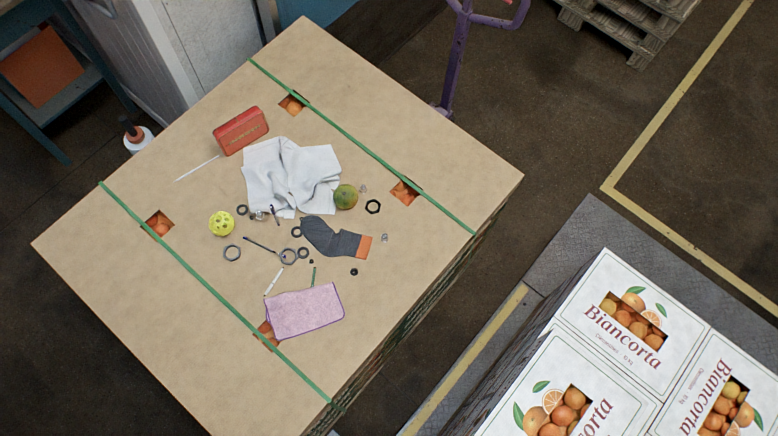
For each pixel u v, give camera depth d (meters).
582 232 2.577
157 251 1.637
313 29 1.977
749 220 2.642
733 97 2.926
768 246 2.591
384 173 1.755
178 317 1.562
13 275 2.455
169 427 2.223
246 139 1.754
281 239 1.661
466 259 2.189
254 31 2.067
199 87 2.027
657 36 2.744
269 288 1.591
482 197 1.730
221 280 1.607
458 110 2.850
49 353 2.325
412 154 1.784
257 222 1.681
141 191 1.713
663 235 2.601
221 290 1.595
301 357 1.526
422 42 3.018
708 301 2.467
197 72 1.963
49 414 2.229
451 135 1.816
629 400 1.366
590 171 2.727
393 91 1.879
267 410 1.470
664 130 2.832
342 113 1.840
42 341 2.344
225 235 1.662
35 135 2.402
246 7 1.945
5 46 2.073
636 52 2.893
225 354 1.525
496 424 1.338
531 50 3.014
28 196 2.609
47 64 2.373
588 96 2.903
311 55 1.931
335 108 1.847
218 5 1.830
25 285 2.439
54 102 2.491
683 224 2.626
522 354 1.664
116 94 2.660
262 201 1.687
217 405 1.472
